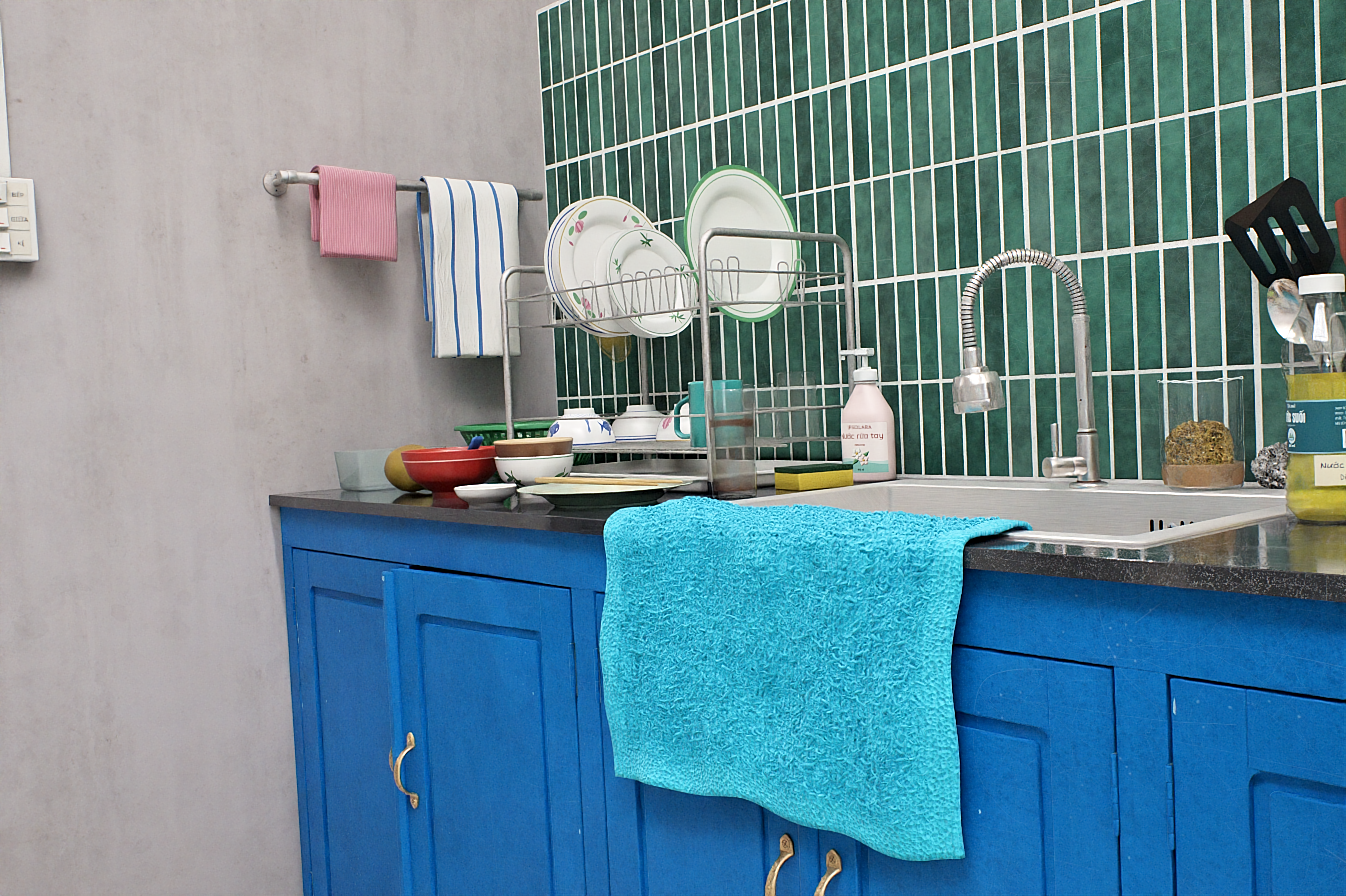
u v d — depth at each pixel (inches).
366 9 90.26
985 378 59.44
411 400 92.57
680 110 87.37
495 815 66.71
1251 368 58.71
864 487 67.34
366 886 79.94
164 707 81.39
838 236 74.43
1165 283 61.56
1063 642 40.65
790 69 79.37
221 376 83.70
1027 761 42.08
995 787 43.12
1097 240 64.15
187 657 82.31
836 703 46.70
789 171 79.95
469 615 67.15
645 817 57.90
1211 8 59.05
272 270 85.89
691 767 53.40
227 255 83.94
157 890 81.13
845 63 75.98
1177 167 60.74
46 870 76.95
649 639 54.71
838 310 77.64
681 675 53.26
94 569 78.67
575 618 60.87
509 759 65.53
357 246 85.94
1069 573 39.51
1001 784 42.92
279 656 86.25
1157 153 61.51
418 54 92.89
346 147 89.30
